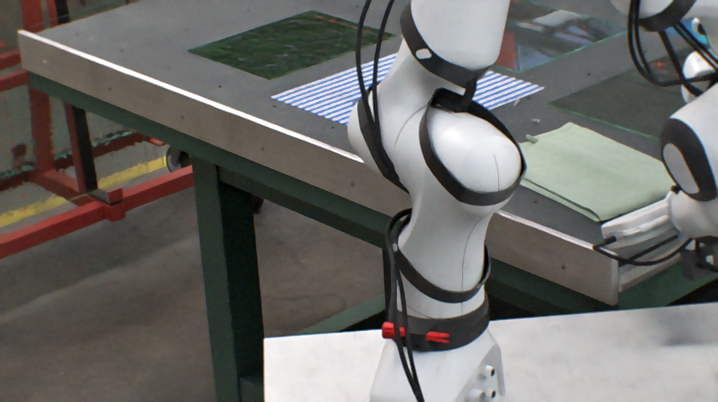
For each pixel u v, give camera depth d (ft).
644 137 9.441
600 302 8.286
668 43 7.534
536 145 9.290
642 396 7.425
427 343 7.141
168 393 12.975
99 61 10.880
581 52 10.680
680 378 7.539
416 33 6.847
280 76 10.590
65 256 15.168
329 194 9.595
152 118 10.604
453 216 6.855
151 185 14.846
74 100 11.305
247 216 11.591
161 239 15.371
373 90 7.028
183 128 10.386
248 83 10.514
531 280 8.598
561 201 8.730
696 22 8.982
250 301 11.802
